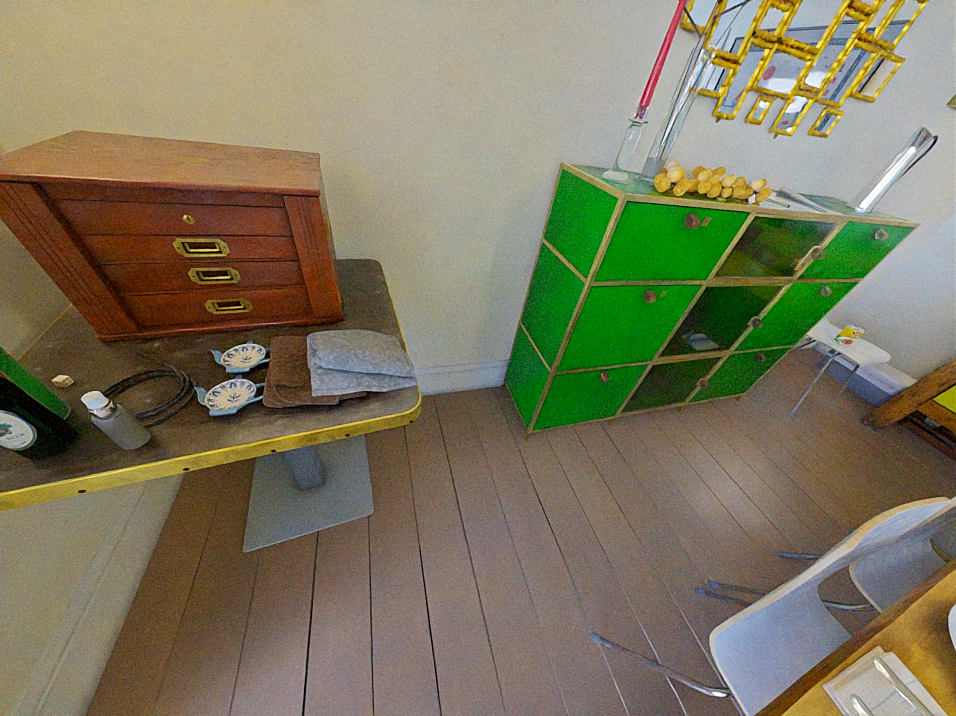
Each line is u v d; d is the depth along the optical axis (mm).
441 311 1336
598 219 901
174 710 767
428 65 811
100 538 842
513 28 811
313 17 703
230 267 653
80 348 620
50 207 497
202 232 598
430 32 772
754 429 1818
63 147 565
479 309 1389
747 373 1763
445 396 1650
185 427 531
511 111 931
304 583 986
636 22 876
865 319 2384
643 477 1463
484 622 982
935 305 2079
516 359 1545
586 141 1049
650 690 923
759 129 1203
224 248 627
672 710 898
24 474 444
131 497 942
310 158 767
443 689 861
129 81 688
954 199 1879
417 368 1515
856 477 1662
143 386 578
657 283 1054
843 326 2501
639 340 1245
